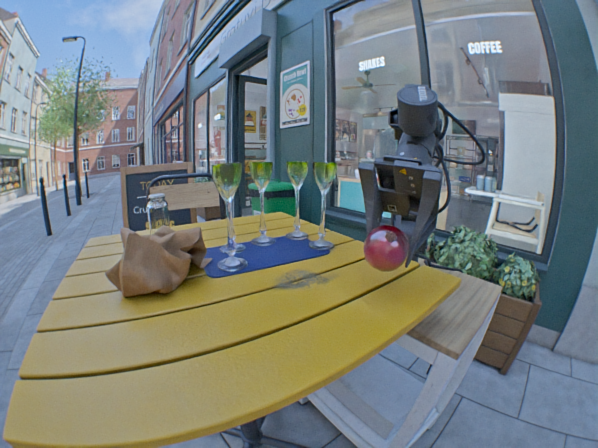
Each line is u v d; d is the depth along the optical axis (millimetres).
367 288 331
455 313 386
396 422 467
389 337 228
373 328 244
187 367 181
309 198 2200
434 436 544
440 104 316
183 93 5308
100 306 244
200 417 131
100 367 151
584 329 552
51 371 119
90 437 80
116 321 226
